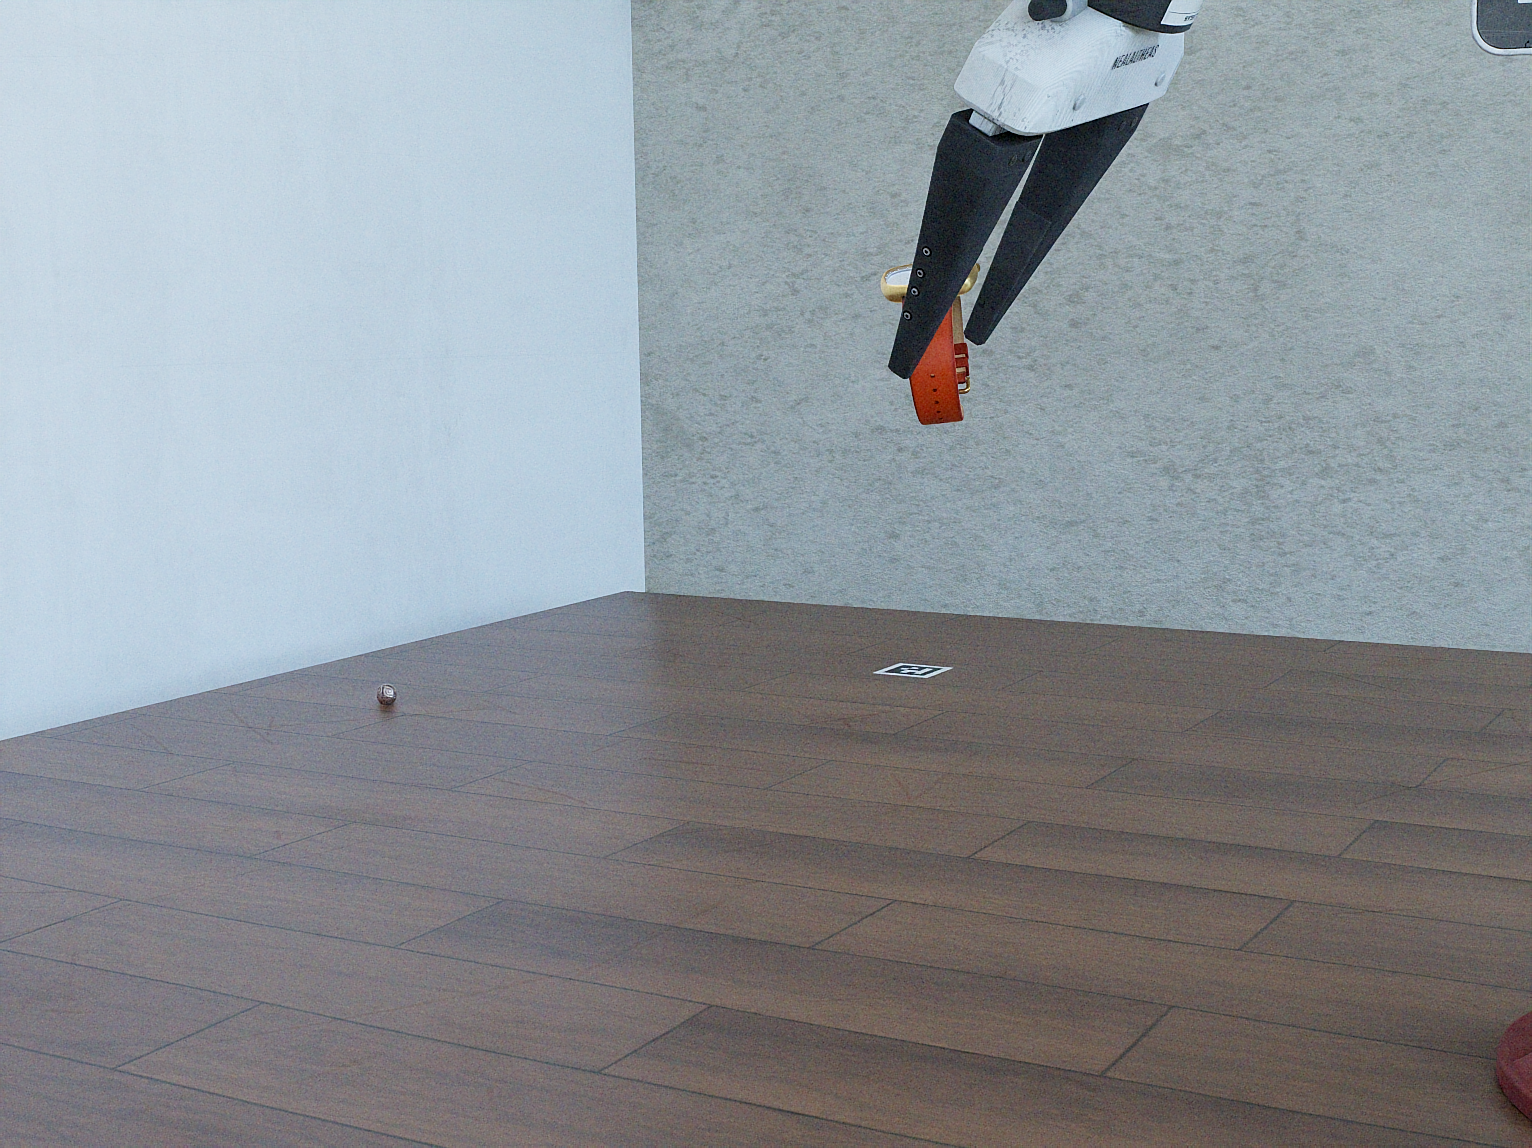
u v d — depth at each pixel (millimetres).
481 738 1520
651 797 1337
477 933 1061
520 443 2252
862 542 2335
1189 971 985
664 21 2373
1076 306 2179
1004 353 2225
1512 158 1954
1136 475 2171
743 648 1876
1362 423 2052
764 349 2364
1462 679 1677
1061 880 1137
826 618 2035
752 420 2383
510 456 2238
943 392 820
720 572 2429
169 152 1792
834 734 1513
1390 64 1997
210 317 1844
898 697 1644
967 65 727
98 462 1742
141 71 1760
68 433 1712
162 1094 855
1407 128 1997
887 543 2320
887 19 2241
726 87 2346
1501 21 767
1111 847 1201
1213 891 1112
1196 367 2125
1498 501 1999
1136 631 1930
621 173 2394
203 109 1824
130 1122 827
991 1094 840
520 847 1223
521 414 2251
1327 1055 876
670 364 2427
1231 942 1027
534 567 2286
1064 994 956
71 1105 845
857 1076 862
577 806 1317
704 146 2369
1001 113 723
